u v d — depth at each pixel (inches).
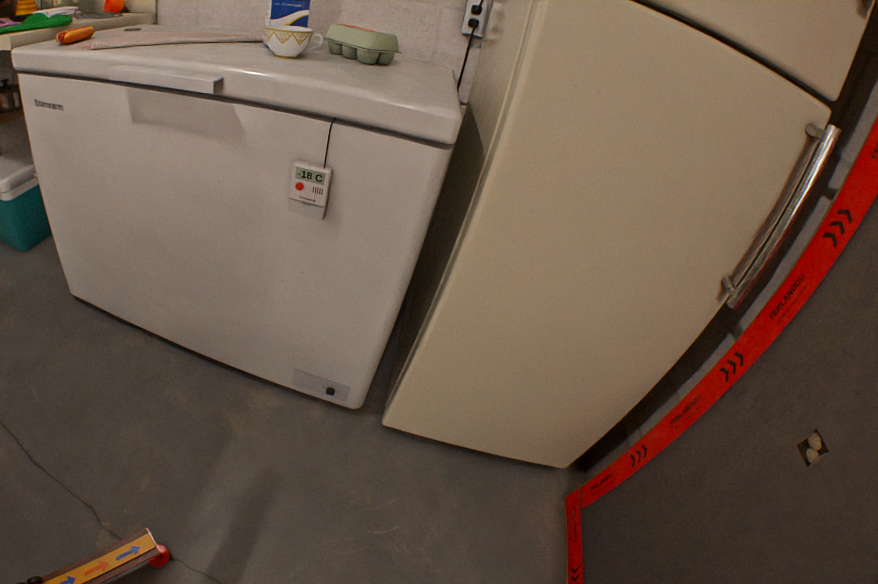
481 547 27.85
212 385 41.36
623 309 22.56
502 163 21.23
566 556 25.84
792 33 10.53
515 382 28.97
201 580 24.38
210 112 26.96
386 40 30.47
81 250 41.24
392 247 27.60
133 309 43.24
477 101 32.98
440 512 31.04
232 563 26.01
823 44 9.66
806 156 12.71
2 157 53.61
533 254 23.23
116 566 20.72
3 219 52.16
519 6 21.14
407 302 51.78
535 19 17.05
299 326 34.88
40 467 29.48
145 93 27.91
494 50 28.49
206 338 40.84
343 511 30.99
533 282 24.17
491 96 26.29
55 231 41.46
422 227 26.27
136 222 35.39
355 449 36.61
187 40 32.28
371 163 25.00
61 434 32.97
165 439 35.03
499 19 28.33
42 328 43.69
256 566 26.05
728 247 17.55
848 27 8.35
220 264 34.24
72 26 37.26
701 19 13.07
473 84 38.31
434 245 39.98
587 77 17.18
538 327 25.71
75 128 32.21
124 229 36.53
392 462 35.56
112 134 31.04
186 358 43.95
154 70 25.65
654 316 21.85
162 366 42.46
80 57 28.00
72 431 33.56
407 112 22.42
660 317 21.69
